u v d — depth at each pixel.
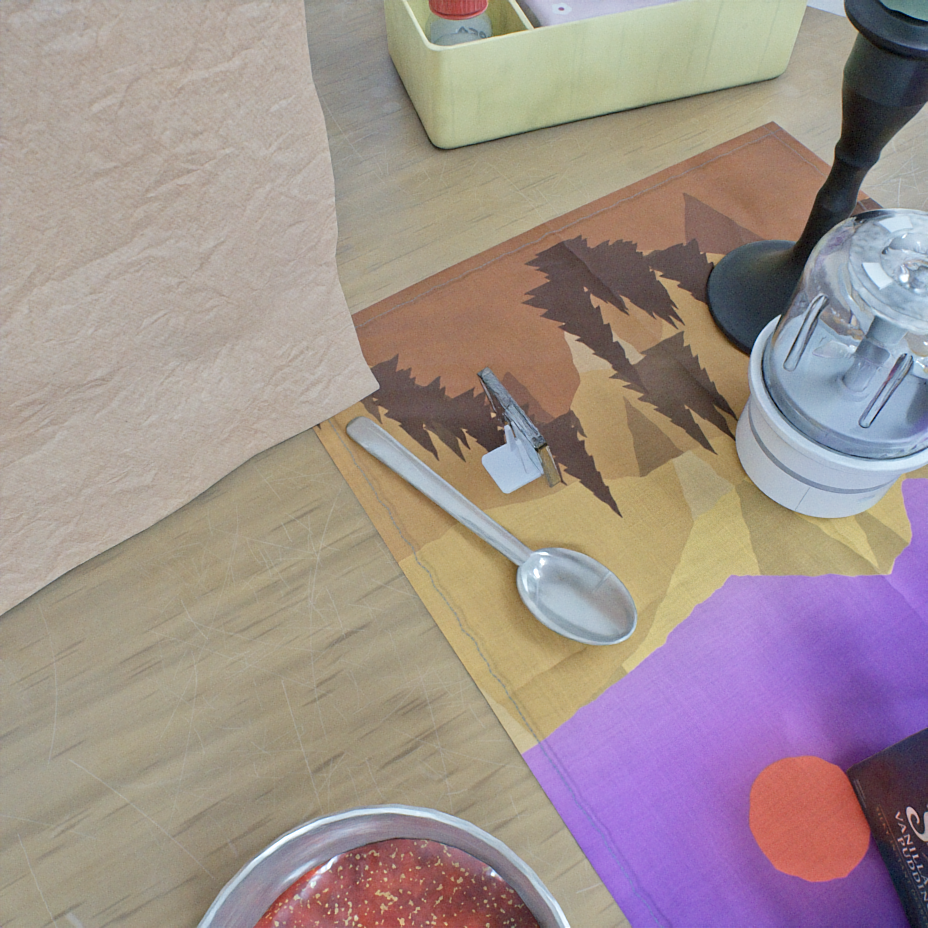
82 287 0.291
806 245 0.432
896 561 0.395
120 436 0.359
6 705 0.369
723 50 0.551
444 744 0.357
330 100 0.586
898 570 0.392
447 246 0.509
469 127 0.541
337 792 0.348
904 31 0.315
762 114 0.569
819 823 0.336
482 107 0.531
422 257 0.505
